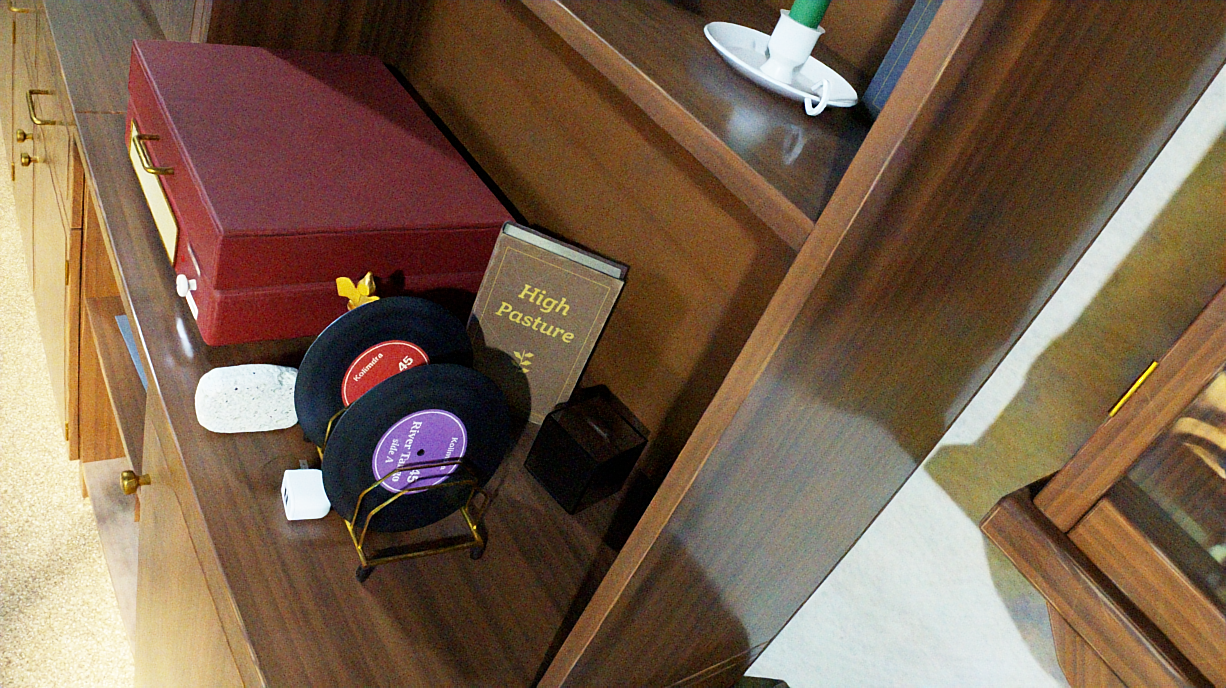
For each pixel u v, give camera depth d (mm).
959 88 366
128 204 1012
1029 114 416
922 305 499
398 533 797
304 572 728
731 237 856
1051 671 662
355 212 888
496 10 1130
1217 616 435
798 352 452
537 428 977
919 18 560
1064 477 497
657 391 960
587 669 620
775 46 570
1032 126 426
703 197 879
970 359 611
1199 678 445
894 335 506
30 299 1879
